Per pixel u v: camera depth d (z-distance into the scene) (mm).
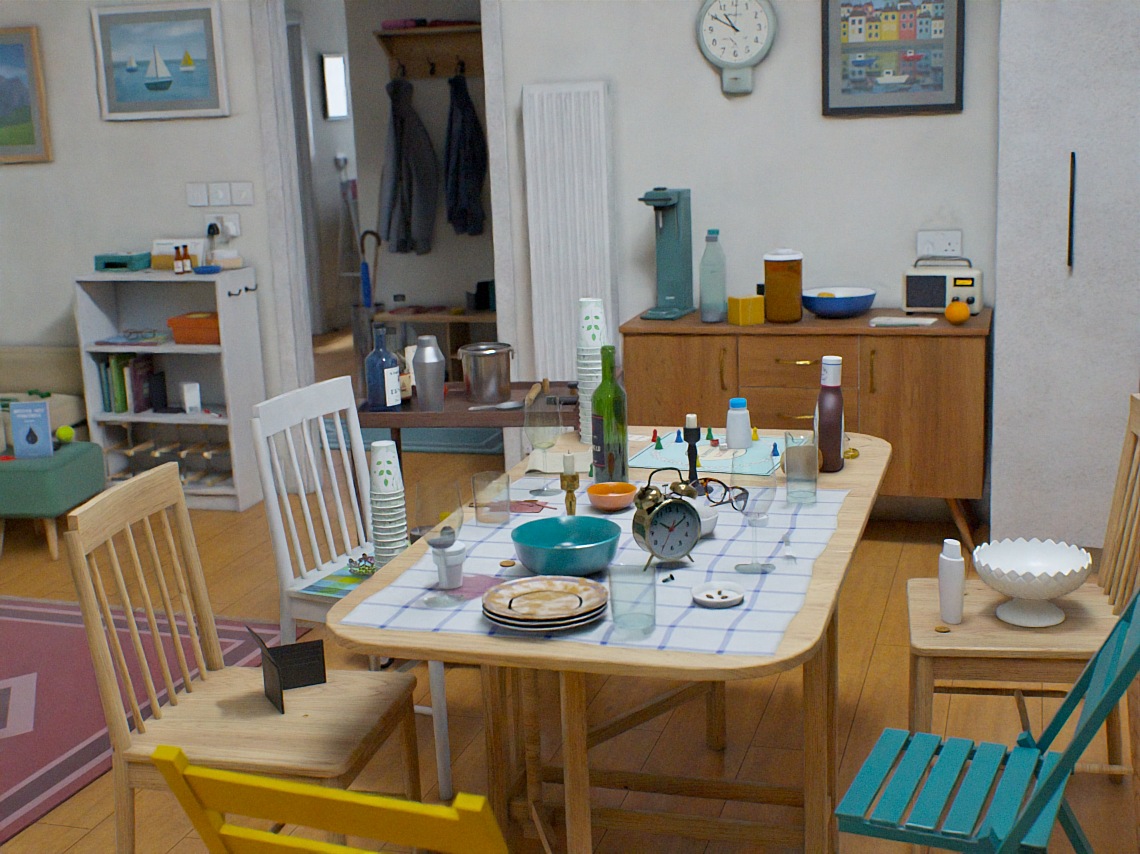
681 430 3629
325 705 2806
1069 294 4497
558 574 2518
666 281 5258
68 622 4672
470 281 7836
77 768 3639
